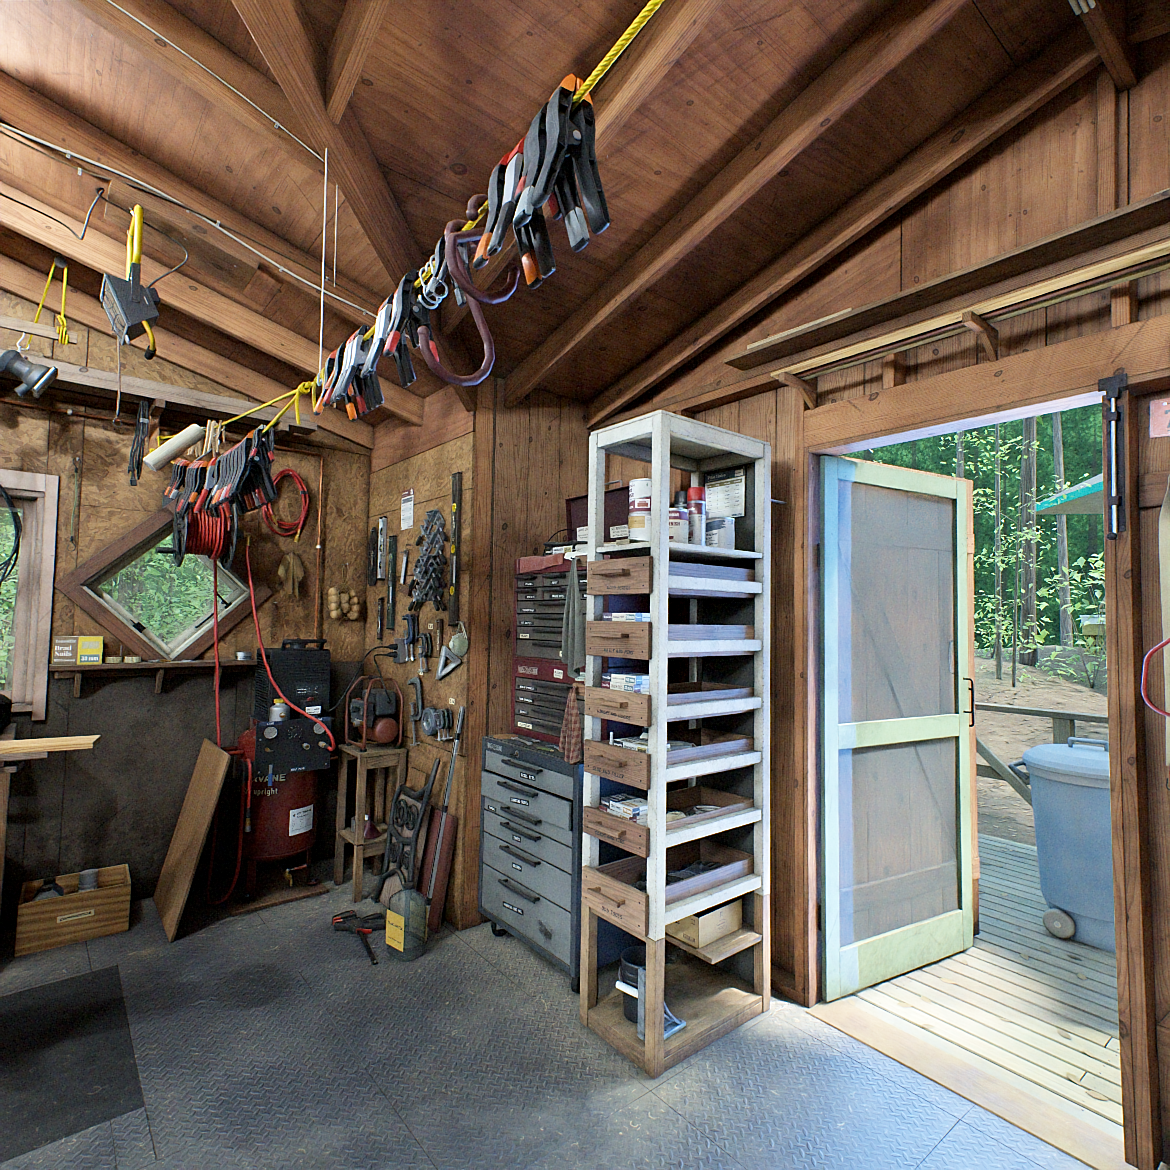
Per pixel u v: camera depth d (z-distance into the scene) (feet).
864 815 8.321
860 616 8.415
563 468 10.902
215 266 7.604
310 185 6.839
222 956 8.748
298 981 8.166
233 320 9.380
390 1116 6.007
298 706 10.929
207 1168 5.456
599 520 7.629
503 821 9.012
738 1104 6.219
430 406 10.977
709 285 8.780
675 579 6.943
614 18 5.437
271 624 11.704
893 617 8.735
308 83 5.116
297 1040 7.050
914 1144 5.810
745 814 7.582
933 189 7.356
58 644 9.577
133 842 10.402
